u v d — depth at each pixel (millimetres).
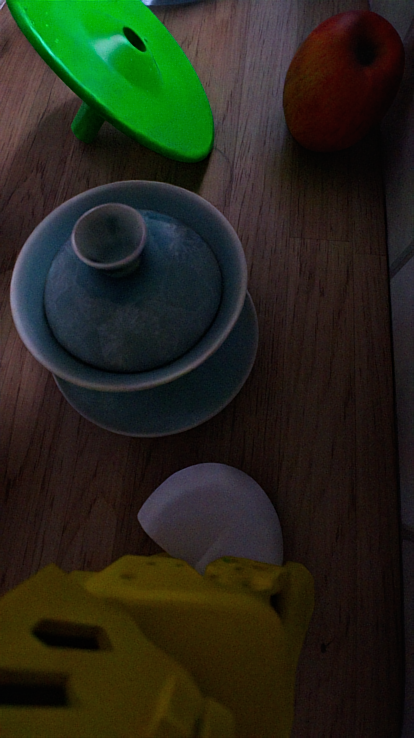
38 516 182
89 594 72
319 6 292
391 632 162
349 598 167
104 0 208
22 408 199
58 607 63
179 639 74
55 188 244
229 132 253
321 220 229
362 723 152
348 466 184
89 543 178
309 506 180
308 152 246
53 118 264
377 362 200
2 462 191
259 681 71
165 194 146
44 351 128
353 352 202
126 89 195
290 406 195
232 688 71
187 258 128
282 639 73
